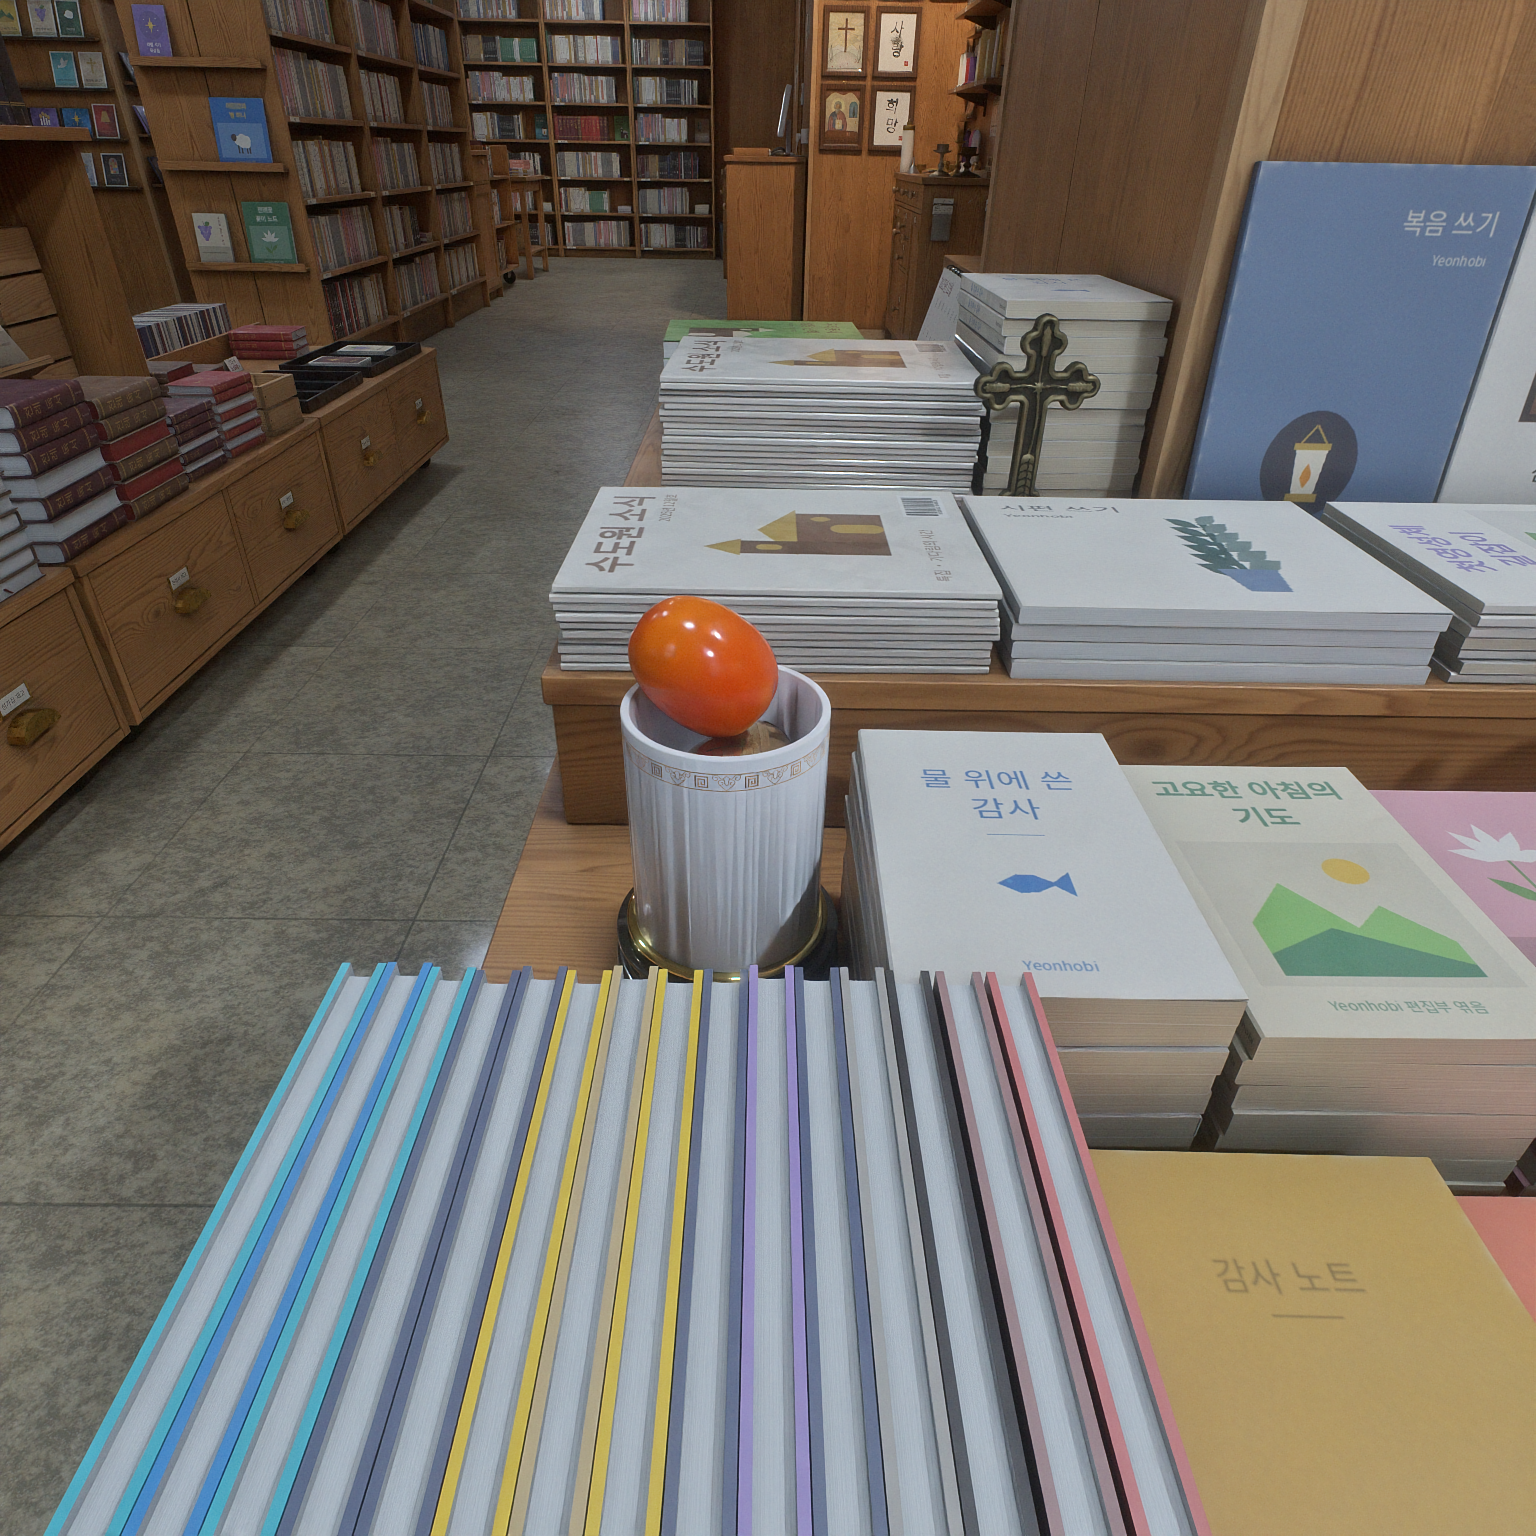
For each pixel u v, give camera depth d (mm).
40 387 1512
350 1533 187
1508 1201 383
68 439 1537
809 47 5796
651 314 6508
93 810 1614
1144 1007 348
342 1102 275
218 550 1943
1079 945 369
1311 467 738
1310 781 505
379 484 2756
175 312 2944
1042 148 1110
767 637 563
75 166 1896
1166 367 760
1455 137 649
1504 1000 375
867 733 501
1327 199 657
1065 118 1026
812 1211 246
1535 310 688
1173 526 677
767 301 6208
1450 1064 367
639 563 576
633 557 584
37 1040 1202
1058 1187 256
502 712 1914
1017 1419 214
